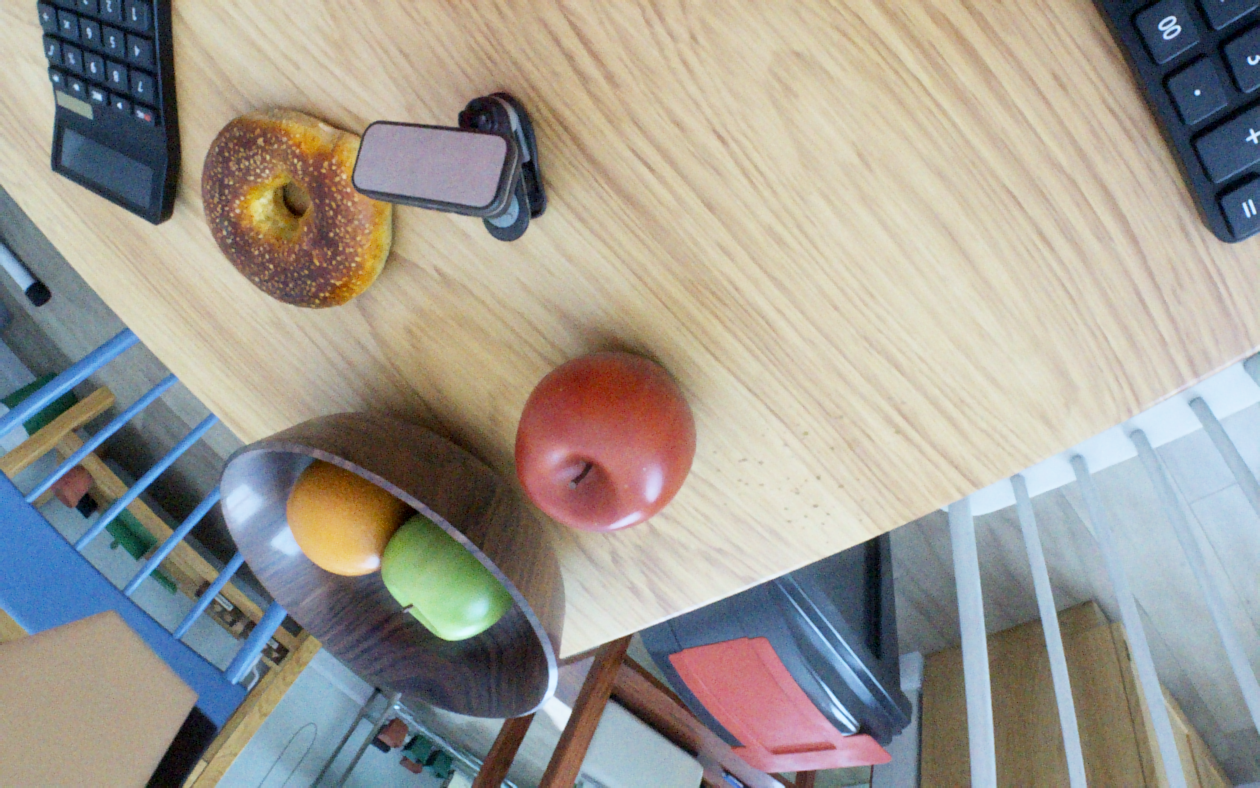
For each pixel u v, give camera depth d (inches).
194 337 14.77
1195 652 45.98
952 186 7.78
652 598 14.30
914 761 47.78
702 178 8.79
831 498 11.12
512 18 8.34
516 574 10.65
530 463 9.26
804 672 30.16
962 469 9.96
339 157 9.62
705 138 8.47
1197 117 5.98
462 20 8.55
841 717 31.01
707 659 32.94
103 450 89.70
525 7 8.20
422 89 9.32
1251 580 40.77
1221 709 48.42
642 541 13.32
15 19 11.12
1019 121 7.11
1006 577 47.97
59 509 83.52
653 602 14.37
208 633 90.91
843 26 7.19
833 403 10.07
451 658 15.21
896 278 8.67
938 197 7.91
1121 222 7.28
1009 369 8.82
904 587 51.89
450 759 94.39
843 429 10.28
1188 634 45.25
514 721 42.50
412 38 8.91
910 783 46.33
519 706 13.18
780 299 9.40
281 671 78.54
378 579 15.79
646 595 14.31
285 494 13.99
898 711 33.41
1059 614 47.88
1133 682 38.96
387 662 15.09
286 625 99.60
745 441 11.04
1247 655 44.42
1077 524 43.32
